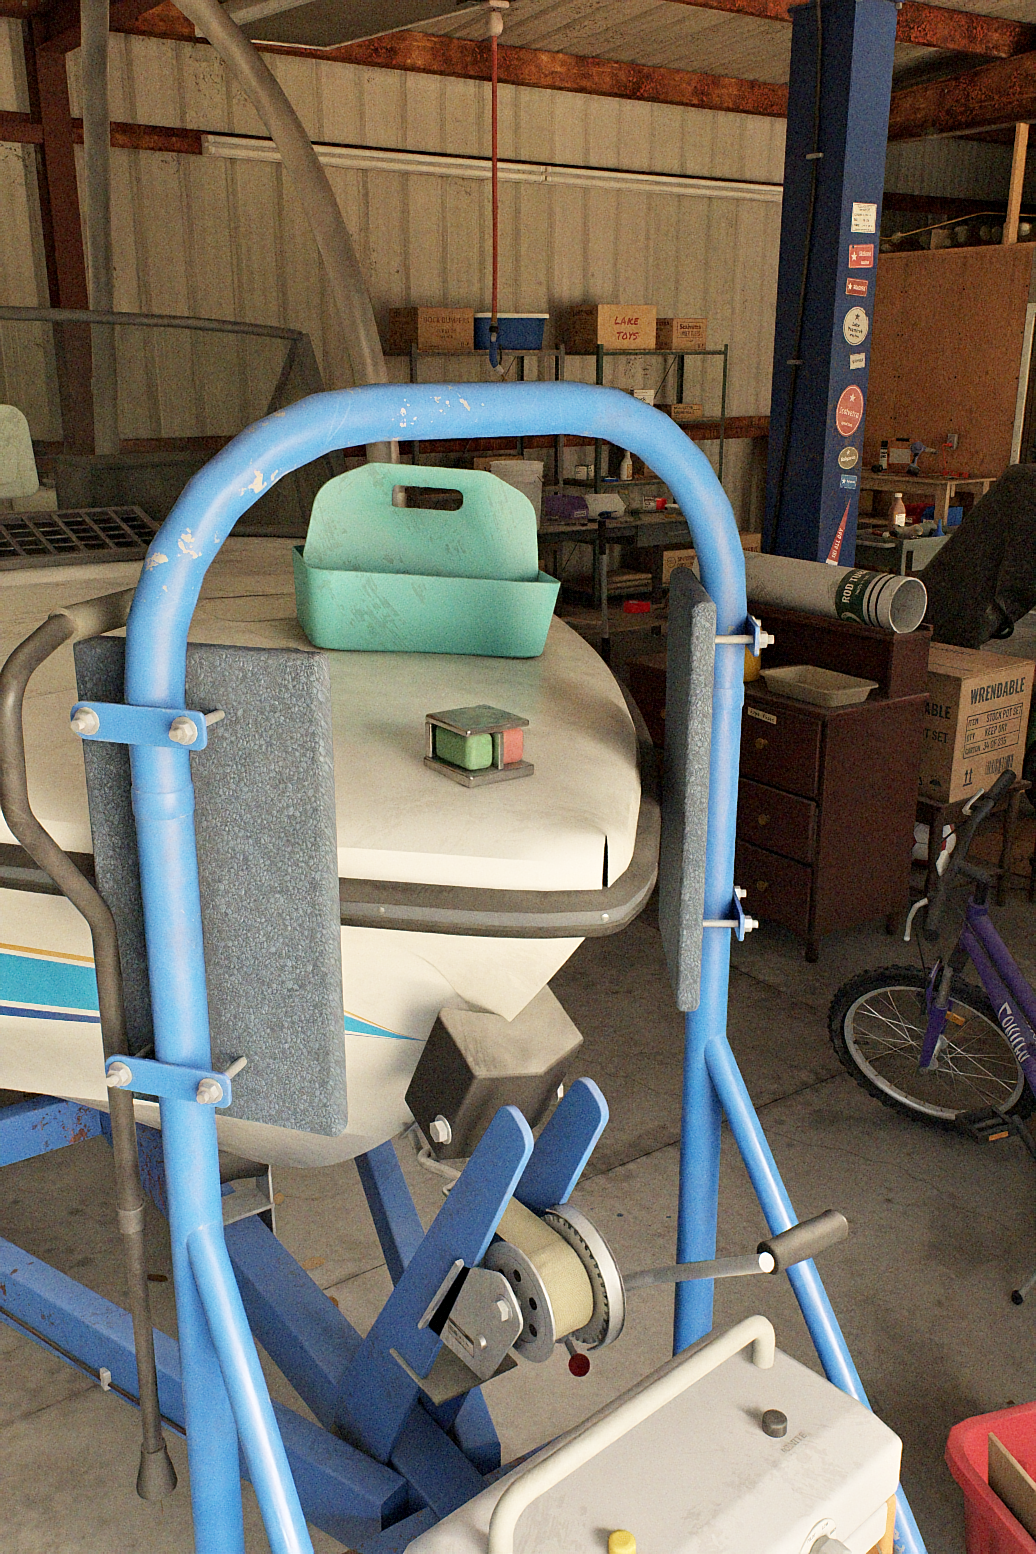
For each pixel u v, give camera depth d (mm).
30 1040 1695
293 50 8377
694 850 1404
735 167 10694
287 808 1143
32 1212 3019
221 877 1185
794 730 4078
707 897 1543
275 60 8487
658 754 4599
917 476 9992
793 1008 3942
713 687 1472
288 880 1163
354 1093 1571
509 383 1237
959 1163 3194
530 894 1184
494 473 7593
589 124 9863
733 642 1430
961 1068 3615
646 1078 3563
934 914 2670
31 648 1087
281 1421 1754
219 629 1900
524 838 1202
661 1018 3883
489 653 1836
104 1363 1931
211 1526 1347
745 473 11532
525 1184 1474
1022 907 4658
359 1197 3065
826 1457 1201
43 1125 2499
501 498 1886
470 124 9327
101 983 1232
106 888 1229
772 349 11366
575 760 1402
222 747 1147
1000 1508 1789
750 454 11512
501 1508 1082
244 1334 1235
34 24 7492
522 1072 1325
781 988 4065
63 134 7712
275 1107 1237
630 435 1317
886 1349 2603
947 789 4313
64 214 7813
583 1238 1371
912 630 4142
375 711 1513
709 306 10885
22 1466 2339
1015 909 4641
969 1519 1893
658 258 10492
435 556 1886
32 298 8013
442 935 1291
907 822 4309
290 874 1161
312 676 1101
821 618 4274
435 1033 1358
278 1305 1964
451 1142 1381
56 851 1135
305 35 5576
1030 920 4552
